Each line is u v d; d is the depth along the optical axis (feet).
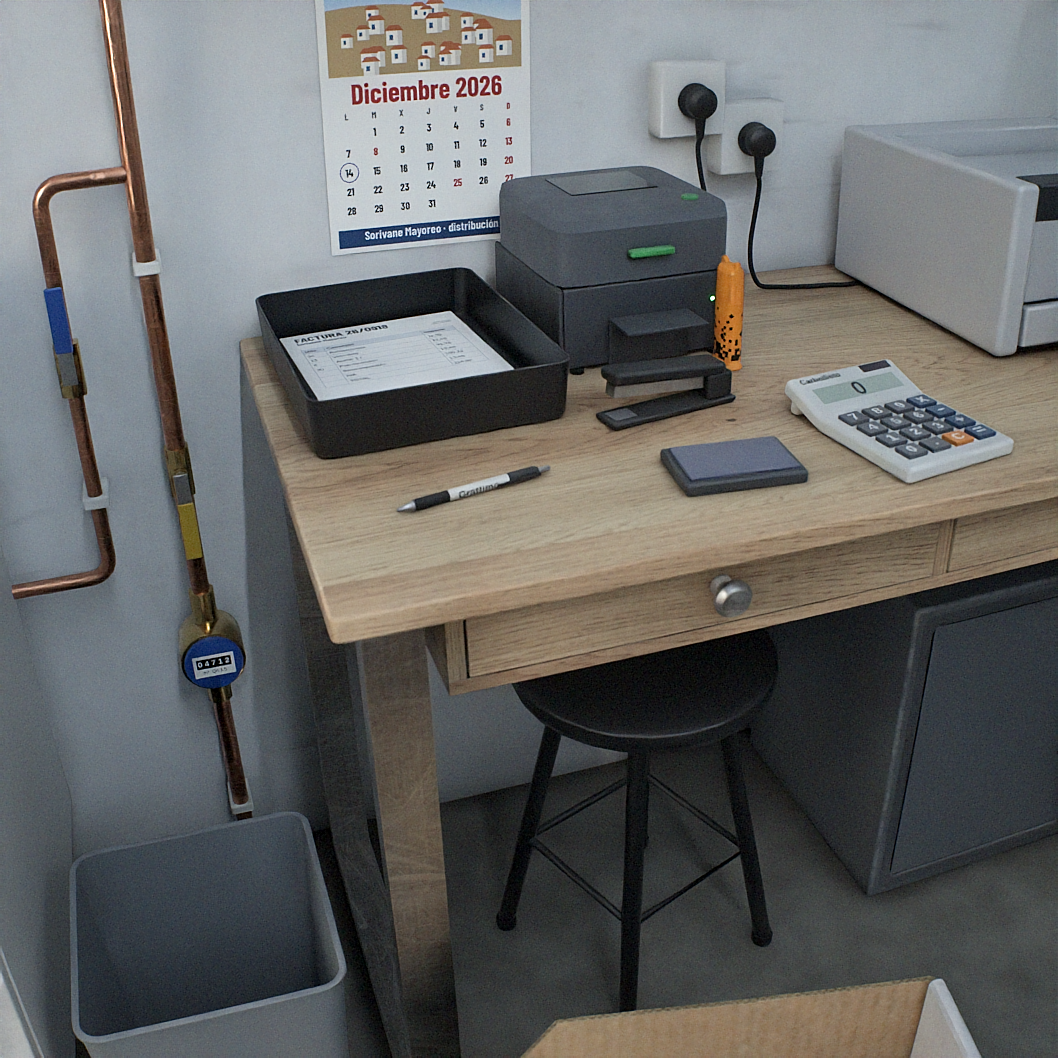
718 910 5.157
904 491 3.268
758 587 3.394
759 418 3.717
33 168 3.985
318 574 2.961
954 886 5.208
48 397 4.356
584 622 3.252
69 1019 3.992
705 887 5.282
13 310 4.175
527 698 4.163
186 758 5.249
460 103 4.355
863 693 4.951
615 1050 3.590
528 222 4.070
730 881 5.308
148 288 4.120
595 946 5.002
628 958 4.424
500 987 4.820
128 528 4.687
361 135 4.294
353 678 5.338
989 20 4.875
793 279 4.956
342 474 3.445
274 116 4.172
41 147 3.963
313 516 3.226
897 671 4.665
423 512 3.230
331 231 4.419
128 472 4.586
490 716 5.677
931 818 5.073
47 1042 3.547
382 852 3.376
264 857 4.294
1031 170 4.531
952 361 4.117
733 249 4.986
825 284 4.845
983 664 4.732
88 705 4.976
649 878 5.345
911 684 4.631
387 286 4.456
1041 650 4.816
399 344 4.218
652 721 3.994
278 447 3.618
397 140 4.344
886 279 4.652
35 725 4.572
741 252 5.004
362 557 3.029
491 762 5.806
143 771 5.208
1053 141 4.856
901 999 3.621
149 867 4.158
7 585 4.512
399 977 3.597
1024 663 4.816
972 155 4.762
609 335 4.052
